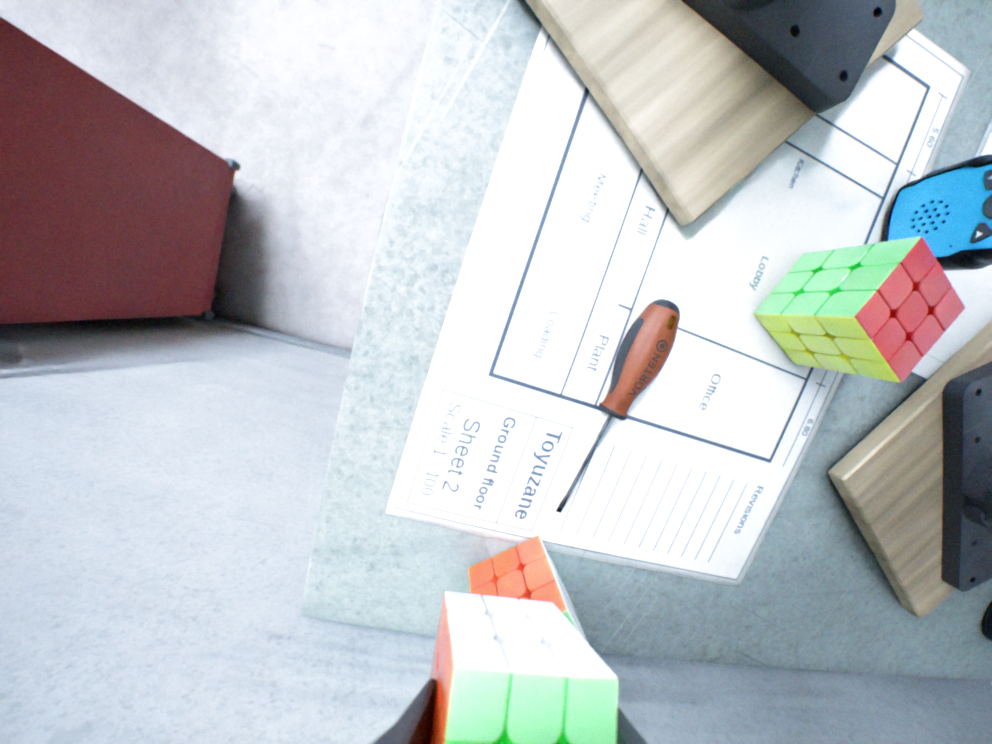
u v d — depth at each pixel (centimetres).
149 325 73.7
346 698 17.9
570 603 19.1
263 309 98.6
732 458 21.6
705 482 21.7
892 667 27.7
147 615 18.9
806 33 15.0
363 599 20.5
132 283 61.5
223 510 28.7
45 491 24.6
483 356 18.6
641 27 15.1
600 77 15.3
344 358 96.6
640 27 15.1
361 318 17.6
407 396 18.5
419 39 90.6
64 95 43.2
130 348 57.6
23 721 13.3
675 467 21.2
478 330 18.3
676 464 21.2
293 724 16.1
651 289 18.9
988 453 21.1
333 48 88.6
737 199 18.6
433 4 89.3
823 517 23.5
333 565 19.8
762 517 22.8
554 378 19.2
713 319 19.7
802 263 19.0
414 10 89.1
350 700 17.9
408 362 18.2
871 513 22.0
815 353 18.4
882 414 22.5
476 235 17.4
